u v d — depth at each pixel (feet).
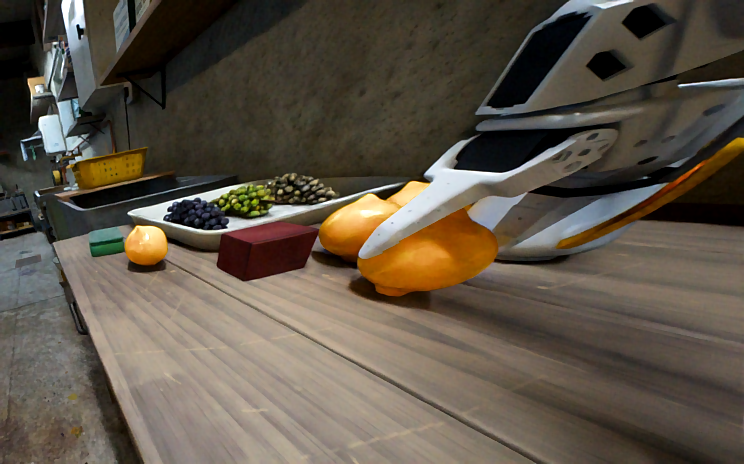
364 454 0.342
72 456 2.608
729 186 0.705
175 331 0.658
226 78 2.097
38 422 3.058
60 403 3.253
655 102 0.311
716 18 0.279
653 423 0.314
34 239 13.266
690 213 0.690
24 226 14.965
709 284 0.478
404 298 0.604
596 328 0.442
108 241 1.297
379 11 1.200
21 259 10.062
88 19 3.121
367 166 1.428
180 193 2.056
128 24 2.469
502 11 0.924
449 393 0.392
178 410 0.454
